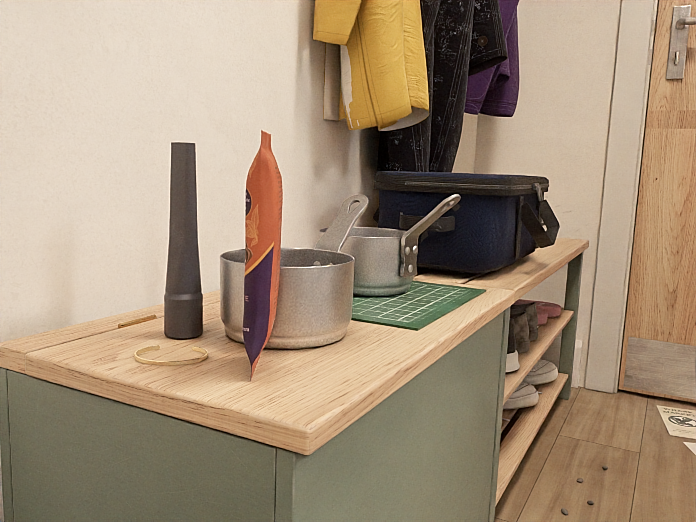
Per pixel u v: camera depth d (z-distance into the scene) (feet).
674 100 5.453
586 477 4.262
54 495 1.832
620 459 4.553
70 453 1.774
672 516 3.809
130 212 2.412
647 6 5.414
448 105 3.977
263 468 1.447
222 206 2.896
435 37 3.964
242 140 2.978
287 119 3.295
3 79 1.914
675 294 5.622
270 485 1.443
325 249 2.266
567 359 5.664
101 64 2.225
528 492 4.034
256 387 1.594
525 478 4.218
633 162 5.605
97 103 2.227
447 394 2.378
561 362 5.692
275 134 3.212
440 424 2.337
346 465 1.645
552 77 5.894
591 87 5.745
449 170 4.152
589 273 5.938
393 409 1.901
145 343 1.942
